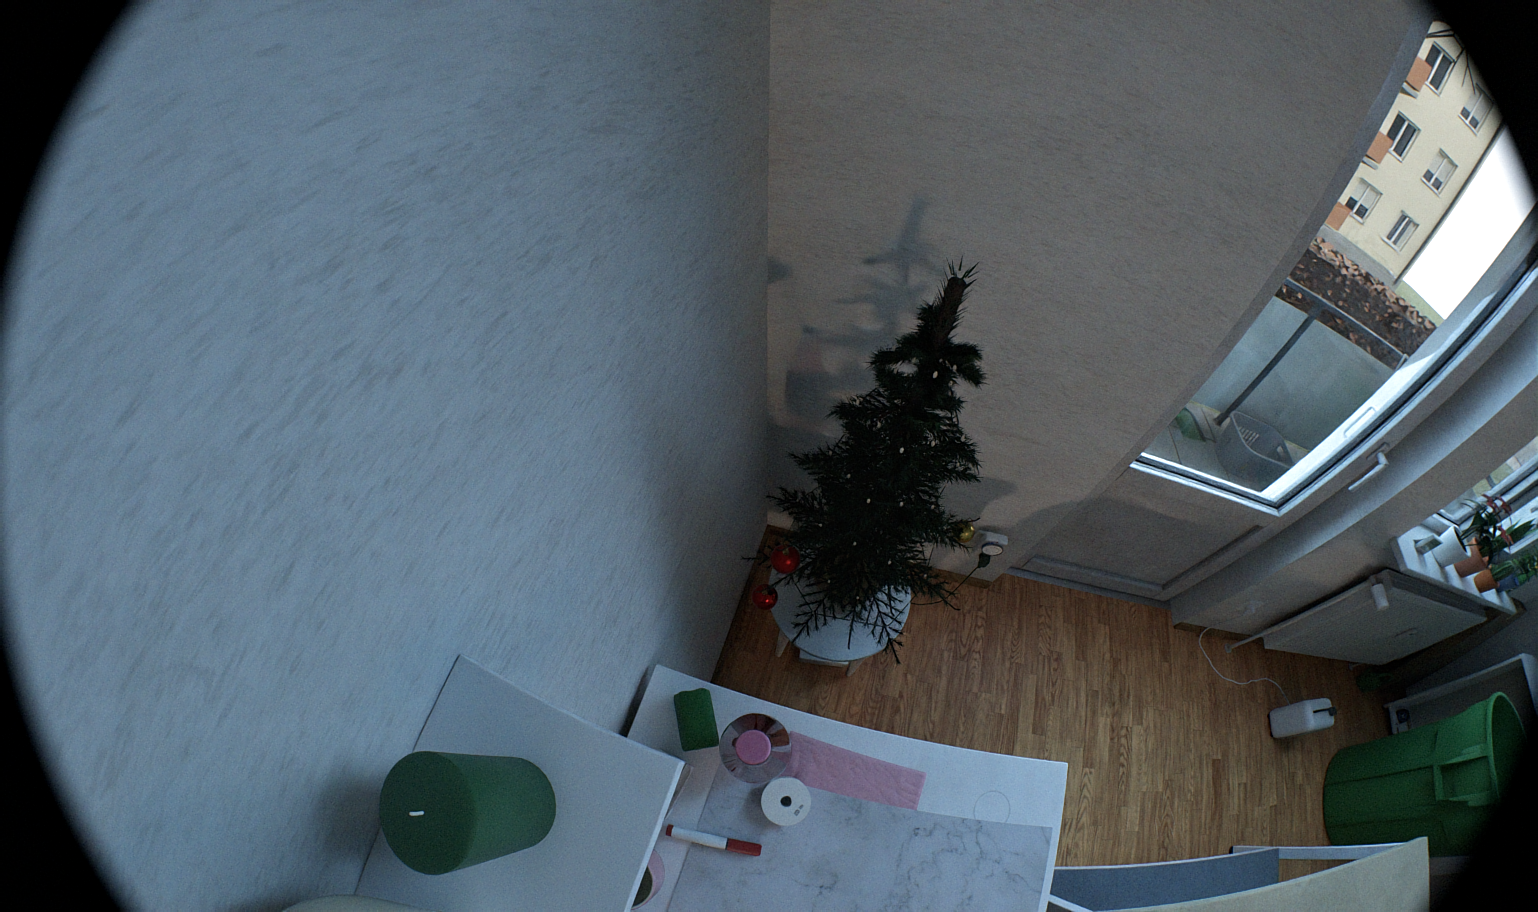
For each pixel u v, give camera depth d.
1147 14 0.279
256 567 0.116
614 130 0.275
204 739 0.081
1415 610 0.634
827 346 0.882
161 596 0.073
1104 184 0.471
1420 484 0.479
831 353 0.893
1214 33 0.254
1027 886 0.432
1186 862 0.694
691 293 0.502
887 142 0.538
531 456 0.305
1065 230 0.547
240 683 0.104
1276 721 1.010
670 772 0.225
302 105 0.085
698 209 0.451
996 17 0.358
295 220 0.104
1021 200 0.539
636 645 0.603
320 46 0.079
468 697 0.239
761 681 1.299
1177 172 0.409
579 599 0.419
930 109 0.482
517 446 0.287
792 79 0.498
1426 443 0.456
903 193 0.594
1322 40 0.177
